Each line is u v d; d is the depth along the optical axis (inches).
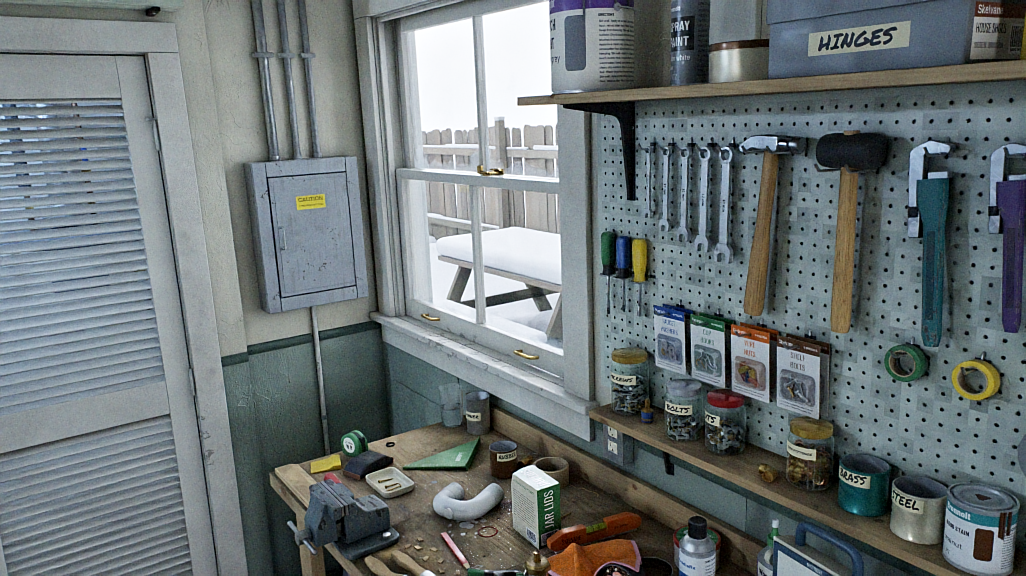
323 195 103.93
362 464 81.23
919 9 37.40
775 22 43.61
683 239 62.07
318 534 65.88
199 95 94.20
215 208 97.35
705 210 58.54
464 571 63.89
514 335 90.18
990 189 42.00
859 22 39.86
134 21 88.39
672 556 64.82
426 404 107.32
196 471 101.50
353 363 114.74
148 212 93.16
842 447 53.29
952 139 44.22
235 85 98.97
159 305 95.56
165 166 92.61
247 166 99.63
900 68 38.55
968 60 36.40
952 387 46.50
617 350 67.75
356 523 67.72
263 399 107.79
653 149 62.91
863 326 50.51
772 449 58.22
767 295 56.27
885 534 47.60
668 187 61.52
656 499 70.06
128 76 89.70
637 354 66.44
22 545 91.80
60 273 89.72
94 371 93.41
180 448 99.85
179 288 96.52
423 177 100.79
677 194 61.82
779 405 55.61
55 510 93.63
